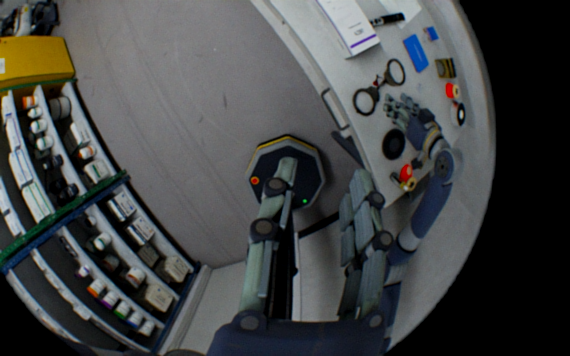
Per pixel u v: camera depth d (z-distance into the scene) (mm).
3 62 754
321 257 1185
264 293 73
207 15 1377
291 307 488
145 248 1734
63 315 624
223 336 54
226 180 1641
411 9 380
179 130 1623
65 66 1579
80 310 646
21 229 623
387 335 154
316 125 1413
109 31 1551
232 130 1541
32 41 1152
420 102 458
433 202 230
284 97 1415
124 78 1621
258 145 1427
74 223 1401
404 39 426
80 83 1741
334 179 1470
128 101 1660
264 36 1342
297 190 1277
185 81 1525
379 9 424
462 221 421
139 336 1039
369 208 108
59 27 1667
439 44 375
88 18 1563
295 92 1392
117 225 1847
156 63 1536
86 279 1115
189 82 1521
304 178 1251
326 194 1508
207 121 1562
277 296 524
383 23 421
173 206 1808
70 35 1652
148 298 1193
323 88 1191
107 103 1713
